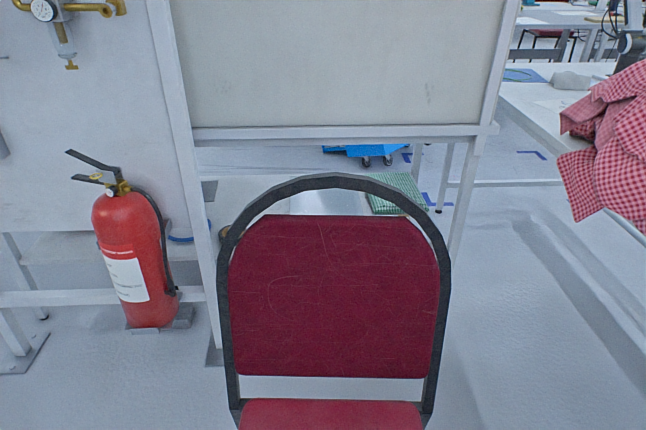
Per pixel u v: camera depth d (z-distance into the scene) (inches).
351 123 49.78
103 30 37.19
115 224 40.68
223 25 43.24
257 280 29.75
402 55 45.78
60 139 42.51
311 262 29.10
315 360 32.48
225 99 47.46
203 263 51.95
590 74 69.79
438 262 29.98
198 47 44.28
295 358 32.44
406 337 31.46
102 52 38.18
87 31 37.17
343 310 30.61
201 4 42.08
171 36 37.85
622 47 63.79
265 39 44.18
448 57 46.14
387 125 50.10
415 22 44.00
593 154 42.10
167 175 45.33
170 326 49.39
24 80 39.19
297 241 28.49
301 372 32.97
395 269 29.20
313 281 29.70
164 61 38.66
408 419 32.31
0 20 36.35
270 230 28.20
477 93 48.54
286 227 28.10
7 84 39.31
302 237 28.36
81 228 48.51
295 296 30.22
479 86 48.10
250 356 32.44
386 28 44.18
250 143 51.29
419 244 28.41
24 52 37.86
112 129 42.20
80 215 47.54
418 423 32.15
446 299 30.96
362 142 51.96
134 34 37.49
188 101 47.37
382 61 46.02
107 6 32.53
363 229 28.05
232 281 29.84
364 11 43.18
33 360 59.29
